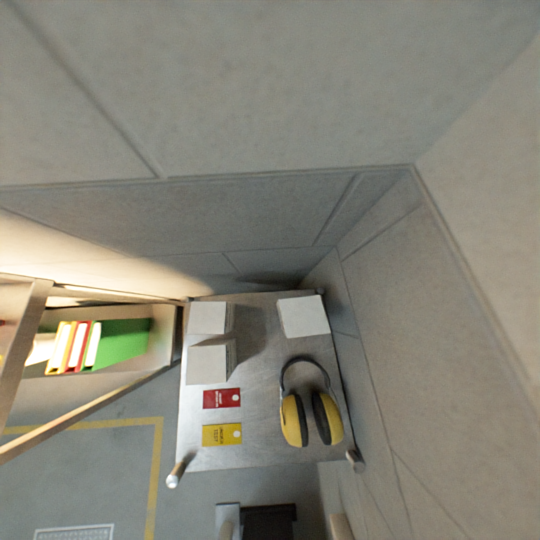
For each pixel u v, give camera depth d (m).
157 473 0.981
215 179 0.164
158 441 1.030
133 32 0.077
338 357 0.411
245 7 0.073
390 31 0.082
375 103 0.111
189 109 0.108
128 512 0.929
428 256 0.156
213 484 0.963
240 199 0.195
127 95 0.099
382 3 0.074
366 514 0.348
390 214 0.197
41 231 0.235
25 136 0.117
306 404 0.381
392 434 0.236
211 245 0.318
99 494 0.954
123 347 0.863
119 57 0.085
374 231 0.228
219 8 0.073
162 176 0.157
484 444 0.128
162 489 0.959
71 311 1.103
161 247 0.312
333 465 0.563
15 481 0.976
